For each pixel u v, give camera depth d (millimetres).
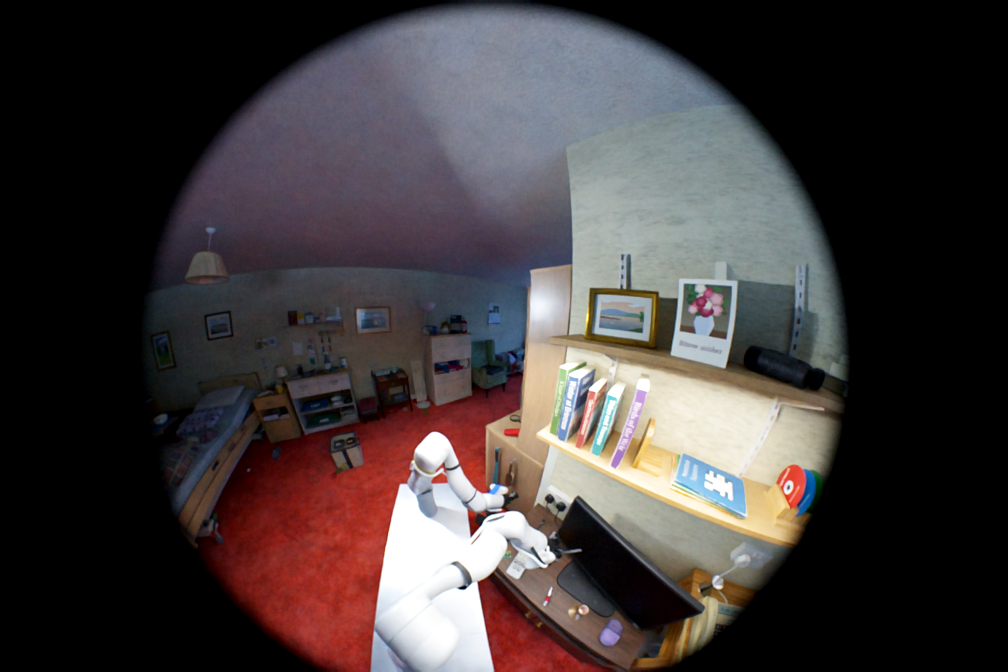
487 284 3743
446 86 195
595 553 377
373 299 2362
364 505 1059
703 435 298
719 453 251
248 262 828
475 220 1177
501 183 735
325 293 1866
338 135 262
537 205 929
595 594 308
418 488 619
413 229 1252
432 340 2683
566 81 158
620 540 315
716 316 193
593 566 367
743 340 209
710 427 283
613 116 232
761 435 154
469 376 3315
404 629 65
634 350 315
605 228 448
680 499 220
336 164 397
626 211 380
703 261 259
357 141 325
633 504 454
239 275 940
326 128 209
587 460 409
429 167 581
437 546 589
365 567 587
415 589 128
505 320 4324
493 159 554
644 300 353
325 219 787
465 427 2403
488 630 353
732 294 157
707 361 216
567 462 694
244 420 945
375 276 2295
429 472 481
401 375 2559
